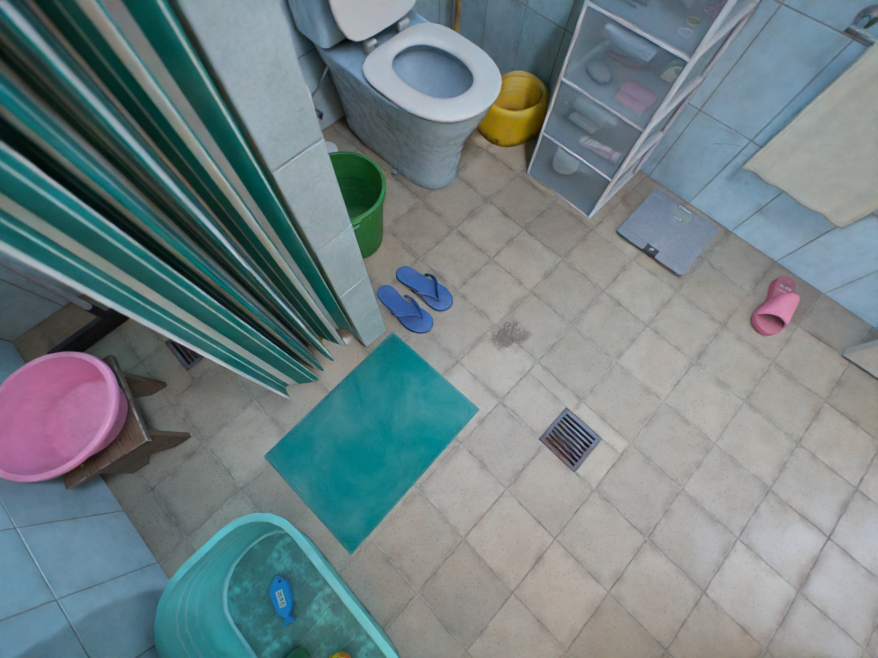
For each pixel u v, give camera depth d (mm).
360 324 1080
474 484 1117
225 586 1017
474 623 1000
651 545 1065
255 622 992
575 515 1090
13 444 873
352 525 1073
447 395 1201
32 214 359
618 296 1330
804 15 927
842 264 1232
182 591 892
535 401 1202
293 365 903
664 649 984
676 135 1329
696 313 1309
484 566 1045
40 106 320
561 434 1294
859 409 1199
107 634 785
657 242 1374
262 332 829
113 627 806
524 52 1530
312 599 1010
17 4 276
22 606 701
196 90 391
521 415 1186
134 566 968
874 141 926
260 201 564
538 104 1453
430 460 1134
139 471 1124
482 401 1201
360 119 1421
